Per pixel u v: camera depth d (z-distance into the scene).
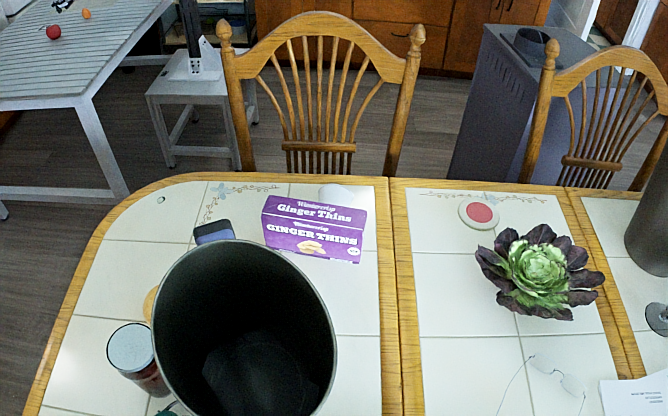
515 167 1.510
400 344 0.788
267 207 0.852
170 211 0.992
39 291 1.696
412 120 2.491
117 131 2.426
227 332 0.674
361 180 1.063
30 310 1.632
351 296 0.851
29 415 0.662
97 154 1.567
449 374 0.745
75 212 2.001
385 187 1.049
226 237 0.857
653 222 0.819
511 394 0.715
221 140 2.354
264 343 0.674
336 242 0.856
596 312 0.820
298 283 0.549
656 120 2.652
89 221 1.964
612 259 0.910
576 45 1.453
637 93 1.013
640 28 2.751
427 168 2.221
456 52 2.584
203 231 0.865
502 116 1.513
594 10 1.982
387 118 2.498
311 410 0.601
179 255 0.910
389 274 0.886
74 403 0.686
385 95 2.659
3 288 1.695
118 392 0.707
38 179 2.162
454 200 1.024
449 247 0.932
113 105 2.611
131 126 2.454
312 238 0.862
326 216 0.838
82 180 2.152
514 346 0.777
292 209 0.849
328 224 0.825
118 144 2.344
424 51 2.605
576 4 2.183
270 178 1.065
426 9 2.387
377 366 0.756
